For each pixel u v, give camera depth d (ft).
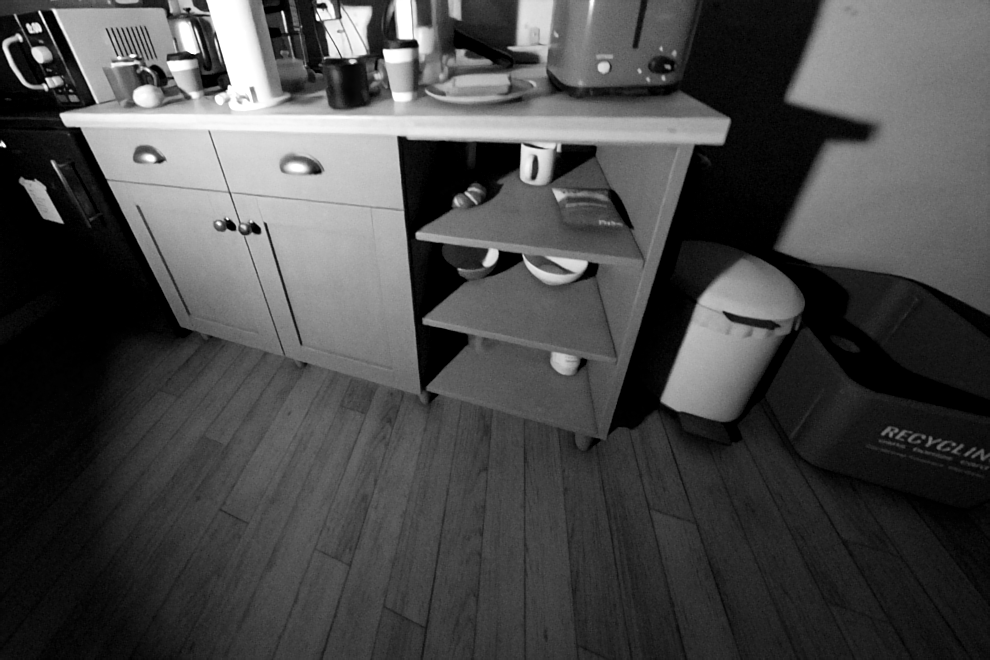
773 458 2.554
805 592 1.984
